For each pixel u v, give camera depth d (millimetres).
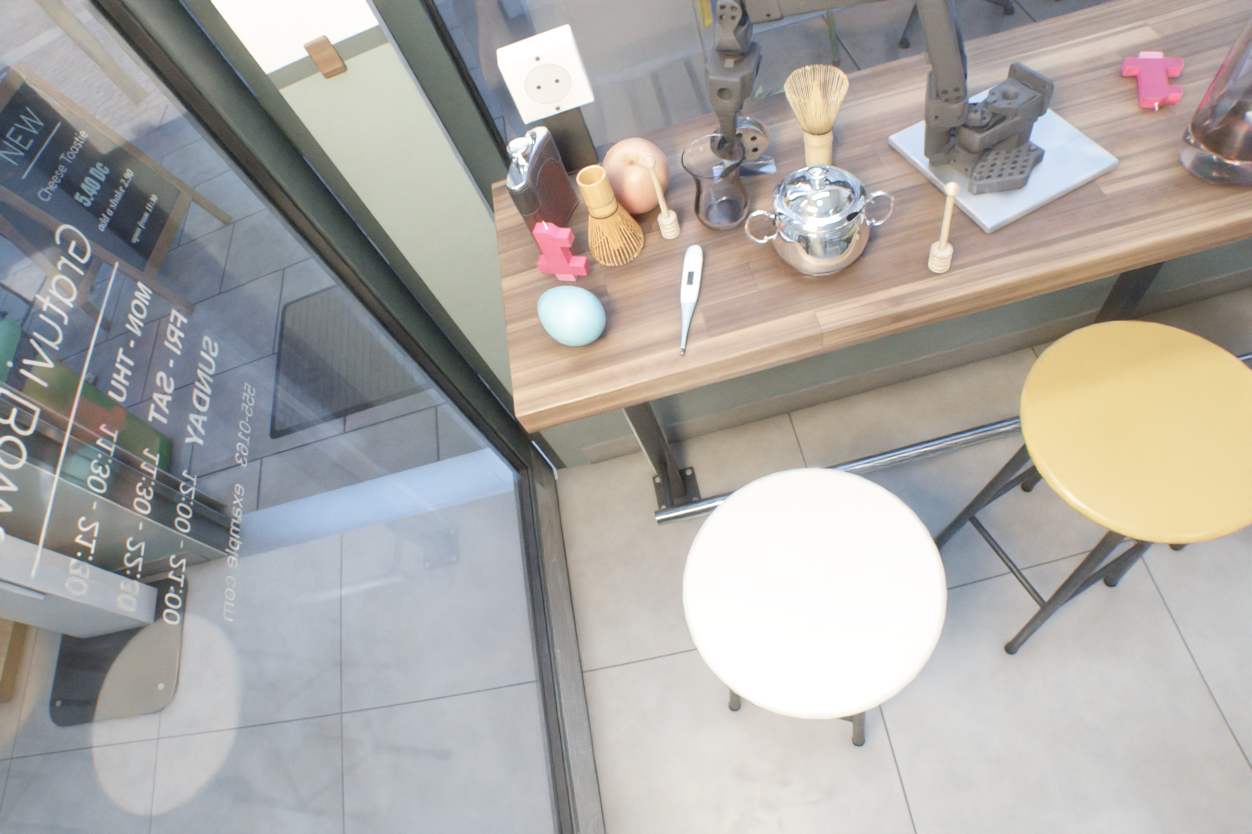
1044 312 1431
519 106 754
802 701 768
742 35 602
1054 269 610
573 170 851
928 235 666
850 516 851
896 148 722
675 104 1740
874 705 747
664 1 1507
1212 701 1128
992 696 1249
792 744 1321
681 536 1591
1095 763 1143
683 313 697
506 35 1542
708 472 1643
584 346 724
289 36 731
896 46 2126
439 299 1156
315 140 860
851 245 634
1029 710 1218
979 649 1295
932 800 1200
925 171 693
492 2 1465
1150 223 600
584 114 1605
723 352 673
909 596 786
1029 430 829
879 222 658
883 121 751
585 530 1666
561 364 722
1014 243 634
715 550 882
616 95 1619
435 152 903
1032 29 755
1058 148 655
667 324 707
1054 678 1228
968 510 1173
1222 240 600
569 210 811
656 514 1359
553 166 757
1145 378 813
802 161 757
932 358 1526
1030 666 1251
